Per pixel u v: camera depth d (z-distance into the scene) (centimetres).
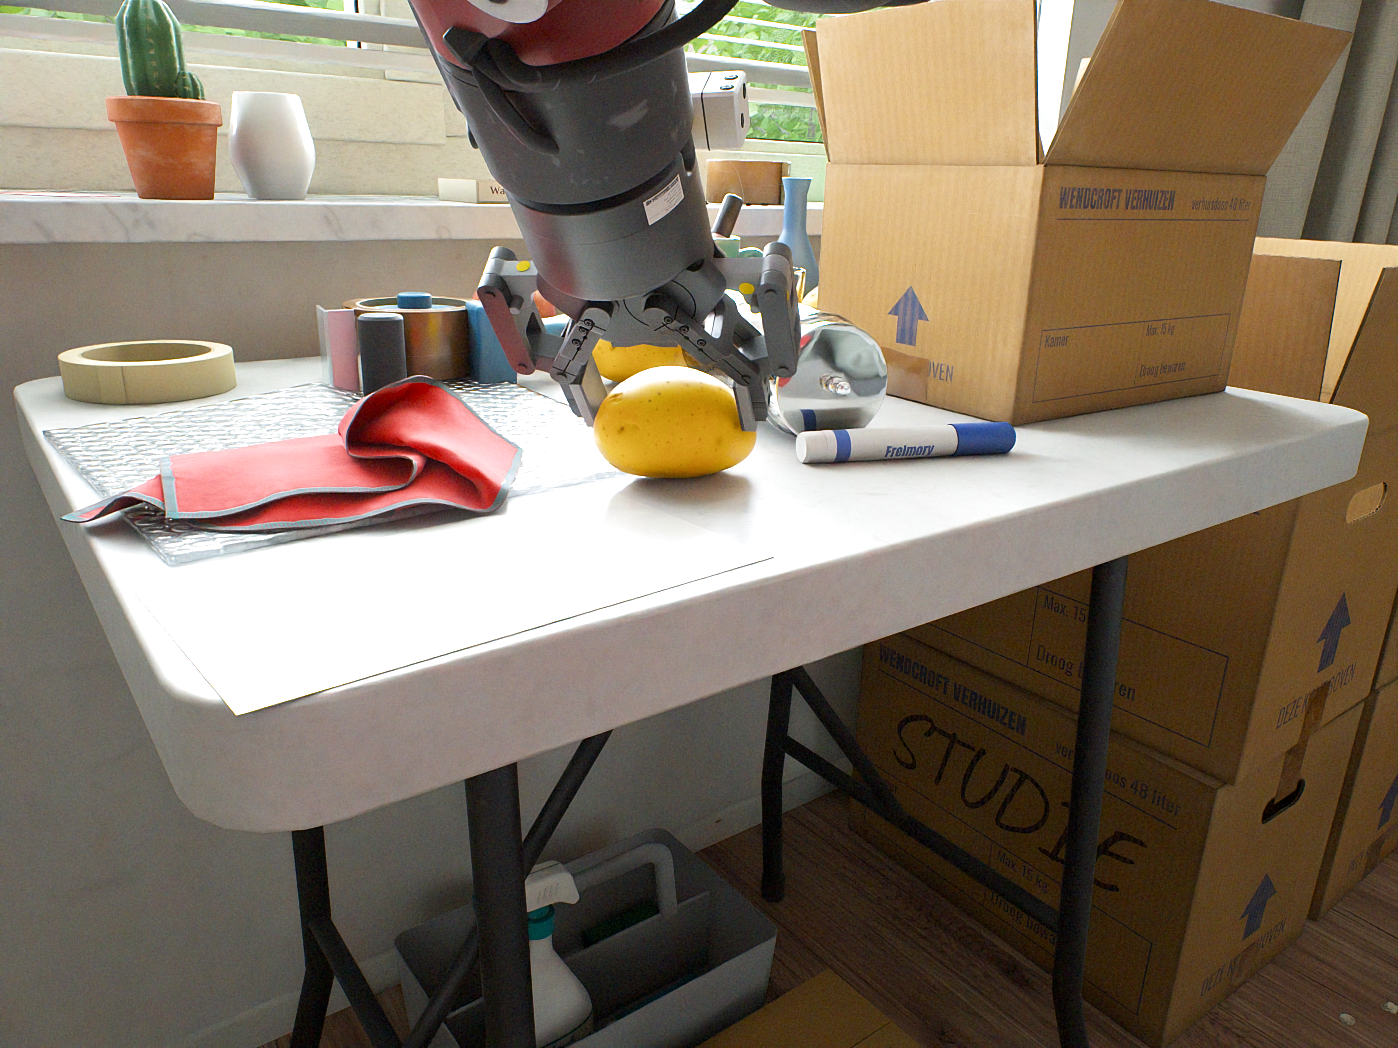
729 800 140.6
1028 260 62.8
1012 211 63.1
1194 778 99.1
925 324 70.4
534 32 30.1
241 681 30.5
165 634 33.5
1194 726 99.4
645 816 131.6
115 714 88.7
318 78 98.4
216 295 84.4
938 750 127.1
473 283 97.6
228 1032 103.0
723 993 103.8
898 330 72.6
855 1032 101.4
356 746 31.0
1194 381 77.1
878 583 43.9
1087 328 67.5
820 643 42.7
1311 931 126.8
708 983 101.6
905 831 101.3
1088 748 81.8
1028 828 117.2
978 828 123.6
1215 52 62.4
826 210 76.7
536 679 34.3
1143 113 62.6
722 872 134.3
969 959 120.5
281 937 104.5
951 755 125.4
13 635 82.3
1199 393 78.0
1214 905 105.2
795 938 123.0
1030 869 118.0
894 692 131.6
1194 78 63.0
